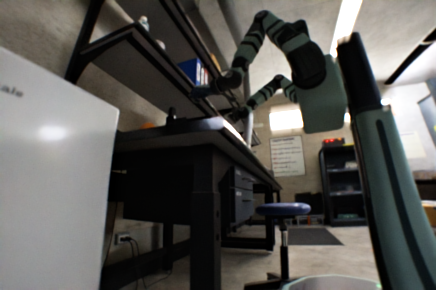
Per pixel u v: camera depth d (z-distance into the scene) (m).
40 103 0.318
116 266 0.952
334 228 3.095
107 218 1.092
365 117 0.562
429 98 3.460
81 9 1.042
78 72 0.844
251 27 0.736
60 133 0.348
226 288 1.137
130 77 1.097
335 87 0.599
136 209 0.808
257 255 1.857
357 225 3.102
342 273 1.278
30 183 0.292
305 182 4.172
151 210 0.781
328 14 2.376
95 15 0.982
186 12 2.172
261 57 3.288
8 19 0.744
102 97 1.162
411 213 0.451
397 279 0.442
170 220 0.740
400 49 2.926
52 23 0.888
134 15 1.235
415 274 0.424
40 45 0.831
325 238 2.396
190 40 1.471
